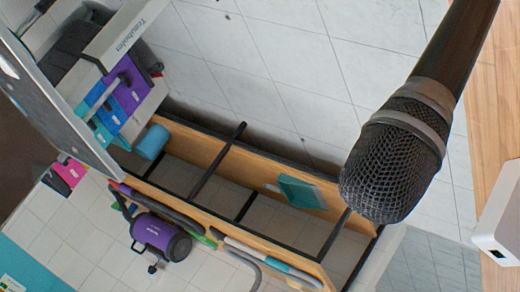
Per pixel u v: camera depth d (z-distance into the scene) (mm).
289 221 3383
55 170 2876
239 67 2890
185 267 3366
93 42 2385
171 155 3964
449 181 2616
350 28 2203
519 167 553
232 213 3530
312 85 2646
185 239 3309
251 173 3363
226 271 3277
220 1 2550
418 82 362
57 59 3067
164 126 3580
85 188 3609
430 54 375
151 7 2467
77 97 2266
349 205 345
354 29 2195
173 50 3152
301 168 3008
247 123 3322
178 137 3588
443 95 357
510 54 477
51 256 3472
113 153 3744
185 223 3196
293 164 3038
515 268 755
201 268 3333
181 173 3840
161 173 3887
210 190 3687
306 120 2918
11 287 3252
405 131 337
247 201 3510
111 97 3084
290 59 2587
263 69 2778
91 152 2086
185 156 3791
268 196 3503
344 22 2197
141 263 3463
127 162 3854
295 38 2448
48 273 3471
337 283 3039
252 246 2874
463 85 371
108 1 3157
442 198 2766
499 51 482
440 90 358
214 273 3289
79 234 3629
